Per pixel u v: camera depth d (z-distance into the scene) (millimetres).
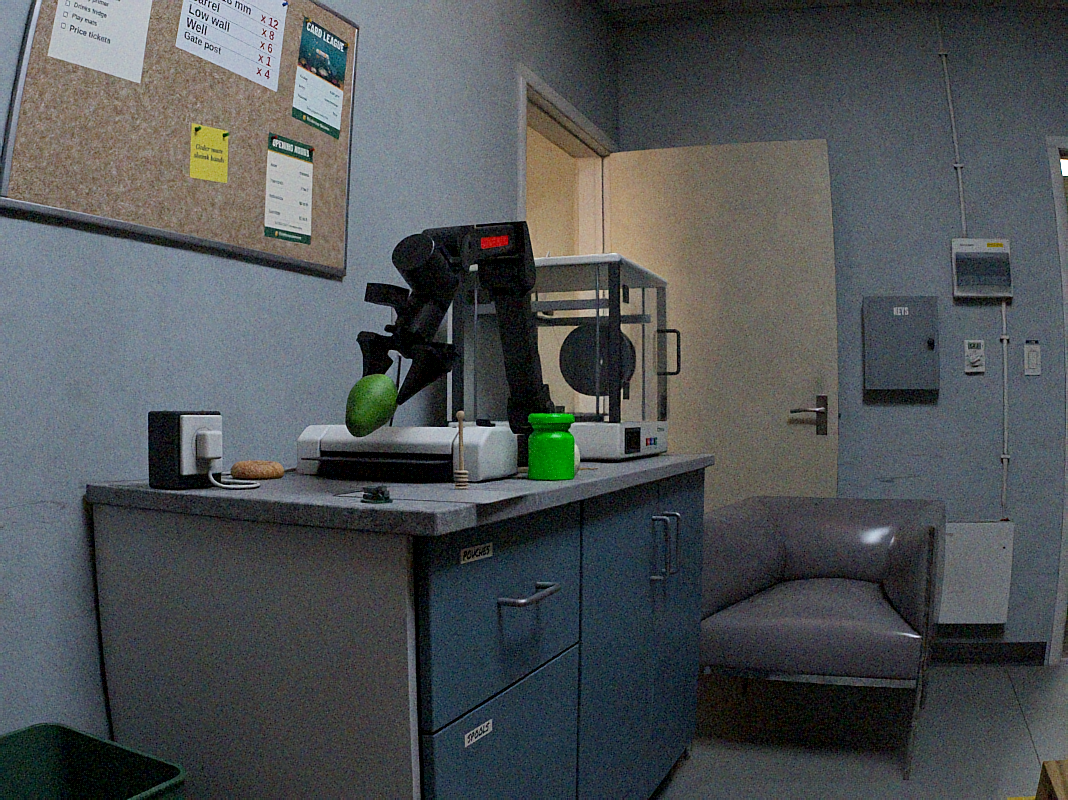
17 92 1052
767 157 3295
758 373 3323
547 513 1342
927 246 3192
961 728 2444
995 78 3039
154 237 1369
